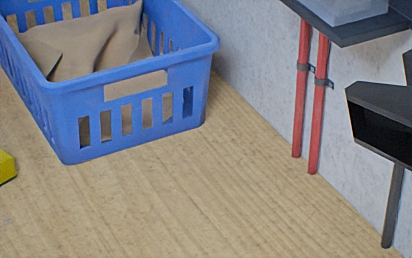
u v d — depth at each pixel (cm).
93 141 113.0
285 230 103.8
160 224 104.7
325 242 102.1
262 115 124.0
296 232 103.5
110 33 125.1
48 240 102.3
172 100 125.8
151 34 132.1
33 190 109.9
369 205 104.4
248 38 121.1
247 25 120.3
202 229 104.0
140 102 112.9
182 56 110.5
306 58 106.2
